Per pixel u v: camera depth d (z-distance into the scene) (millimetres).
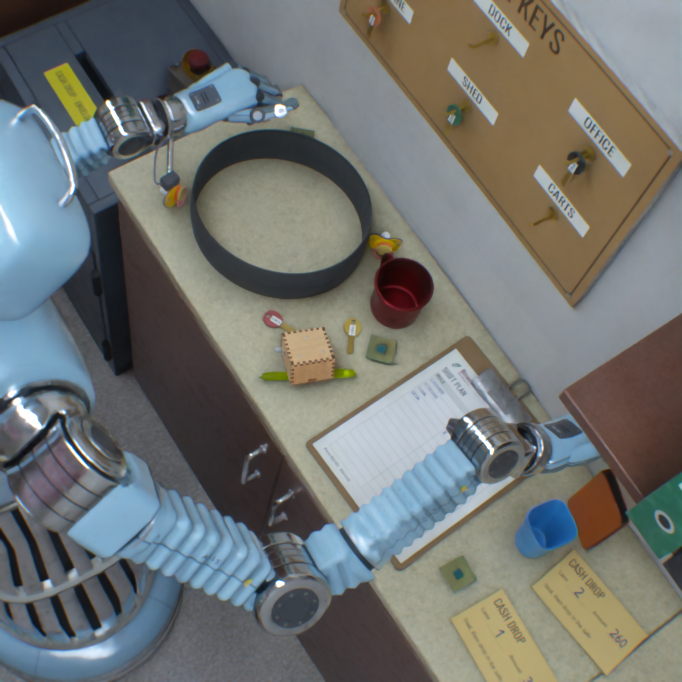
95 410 2457
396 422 1568
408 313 1580
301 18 1702
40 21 1983
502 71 1269
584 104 1166
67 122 1897
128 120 1458
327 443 1541
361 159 1764
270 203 1696
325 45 1676
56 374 1036
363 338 1621
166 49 1992
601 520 1452
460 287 1679
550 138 1252
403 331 1635
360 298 1648
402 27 1415
